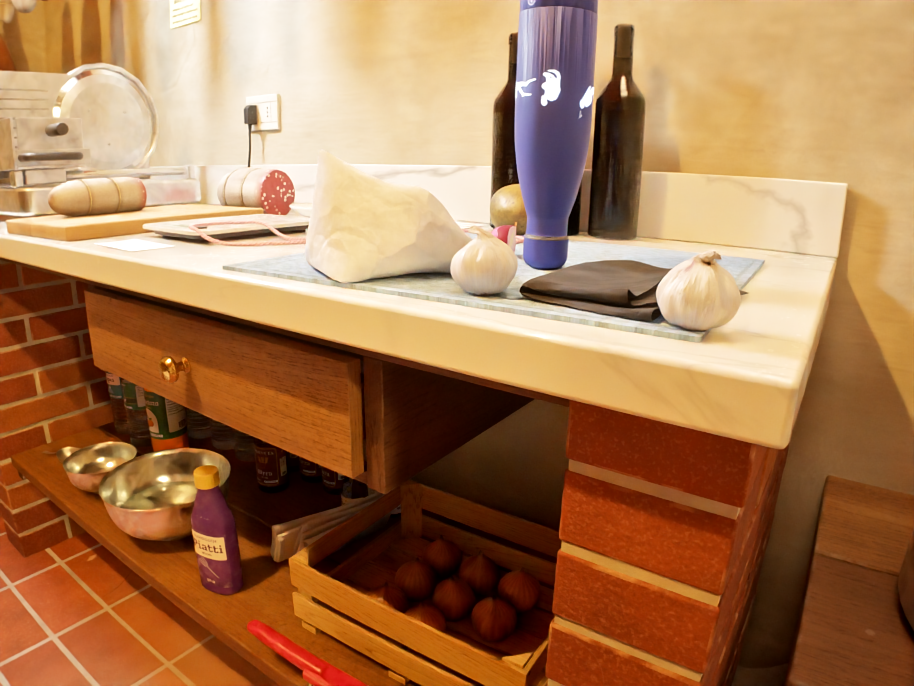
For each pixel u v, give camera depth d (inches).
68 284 58.02
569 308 16.61
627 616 17.31
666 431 15.40
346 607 32.89
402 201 19.35
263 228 32.22
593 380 14.10
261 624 32.28
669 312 14.39
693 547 15.70
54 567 56.89
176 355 28.72
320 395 23.03
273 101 52.56
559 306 16.82
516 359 15.19
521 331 15.00
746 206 32.32
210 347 26.77
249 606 37.66
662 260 25.92
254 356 24.95
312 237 20.41
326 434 23.34
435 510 43.39
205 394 27.91
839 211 29.68
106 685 43.49
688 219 34.30
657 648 16.95
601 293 16.06
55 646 46.77
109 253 26.83
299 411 24.00
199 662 46.82
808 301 19.17
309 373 23.12
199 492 36.87
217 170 58.21
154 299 30.23
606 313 15.82
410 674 31.30
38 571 56.11
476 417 28.15
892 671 19.02
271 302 20.26
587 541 17.59
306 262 23.46
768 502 26.35
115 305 31.53
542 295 17.31
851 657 19.86
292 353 23.45
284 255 25.19
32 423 56.92
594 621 18.03
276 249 28.05
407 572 37.35
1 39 65.69
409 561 38.63
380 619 31.51
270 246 29.05
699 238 34.18
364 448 23.56
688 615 16.16
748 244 32.71
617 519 16.85
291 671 32.64
